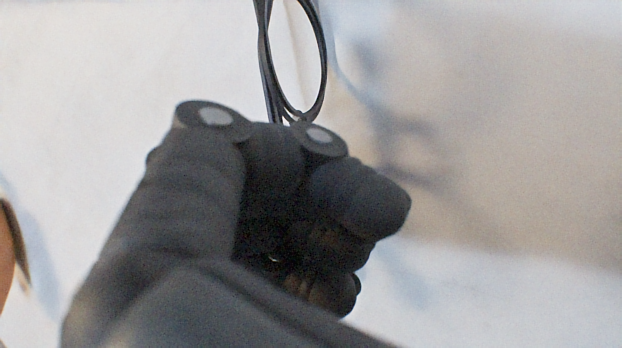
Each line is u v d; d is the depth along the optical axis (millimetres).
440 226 177
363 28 162
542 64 140
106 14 219
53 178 296
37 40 251
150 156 88
